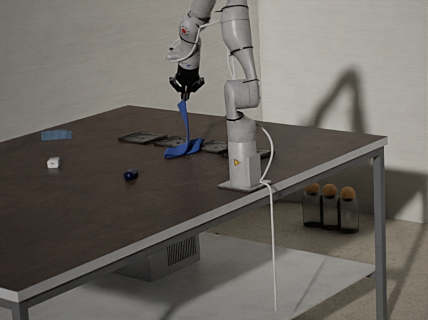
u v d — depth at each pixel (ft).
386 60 18.666
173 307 13.952
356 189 19.560
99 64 17.216
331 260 15.221
